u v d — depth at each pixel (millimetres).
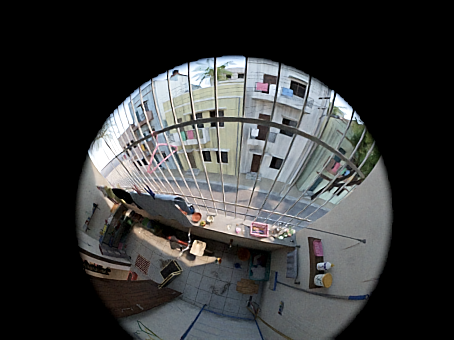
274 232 1007
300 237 882
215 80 111
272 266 1379
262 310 1059
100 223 872
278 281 995
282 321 543
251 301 1290
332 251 425
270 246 1288
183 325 583
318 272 441
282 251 1208
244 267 1642
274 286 1025
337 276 302
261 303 1212
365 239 178
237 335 625
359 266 168
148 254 1616
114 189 336
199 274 1535
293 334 298
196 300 1256
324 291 344
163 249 1730
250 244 1436
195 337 433
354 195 290
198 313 927
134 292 579
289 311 557
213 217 1094
